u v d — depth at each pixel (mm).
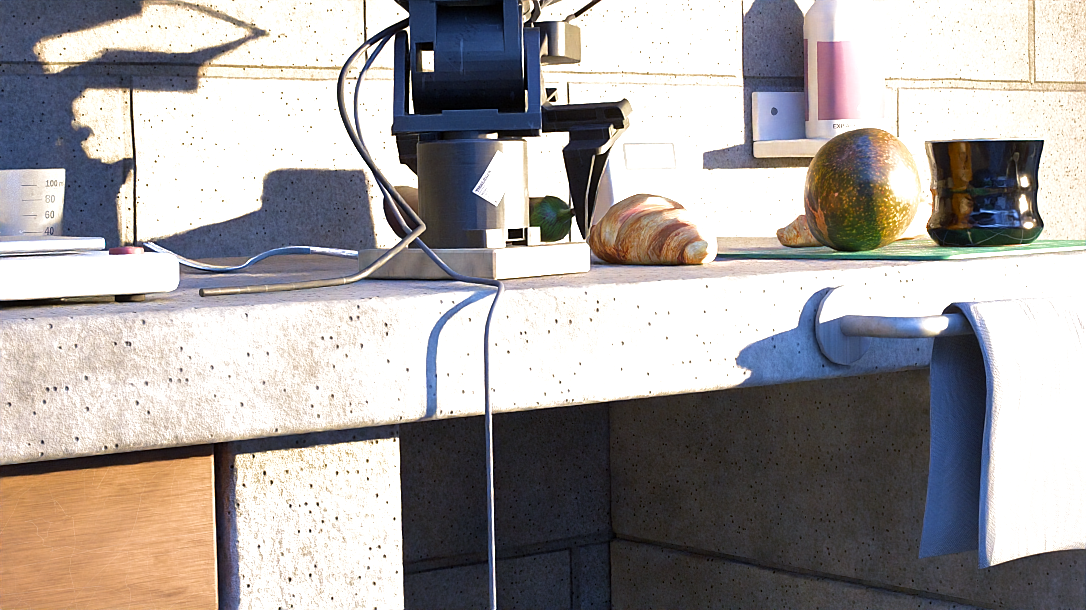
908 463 1534
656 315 1056
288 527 989
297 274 1226
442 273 1101
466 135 1124
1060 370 1133
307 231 1624
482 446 1735
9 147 1473
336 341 940
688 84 1860
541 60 1482
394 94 1128
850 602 1586
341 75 1107
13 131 1474
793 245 1463
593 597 1813
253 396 915
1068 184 2189
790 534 1637
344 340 942
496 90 1136
